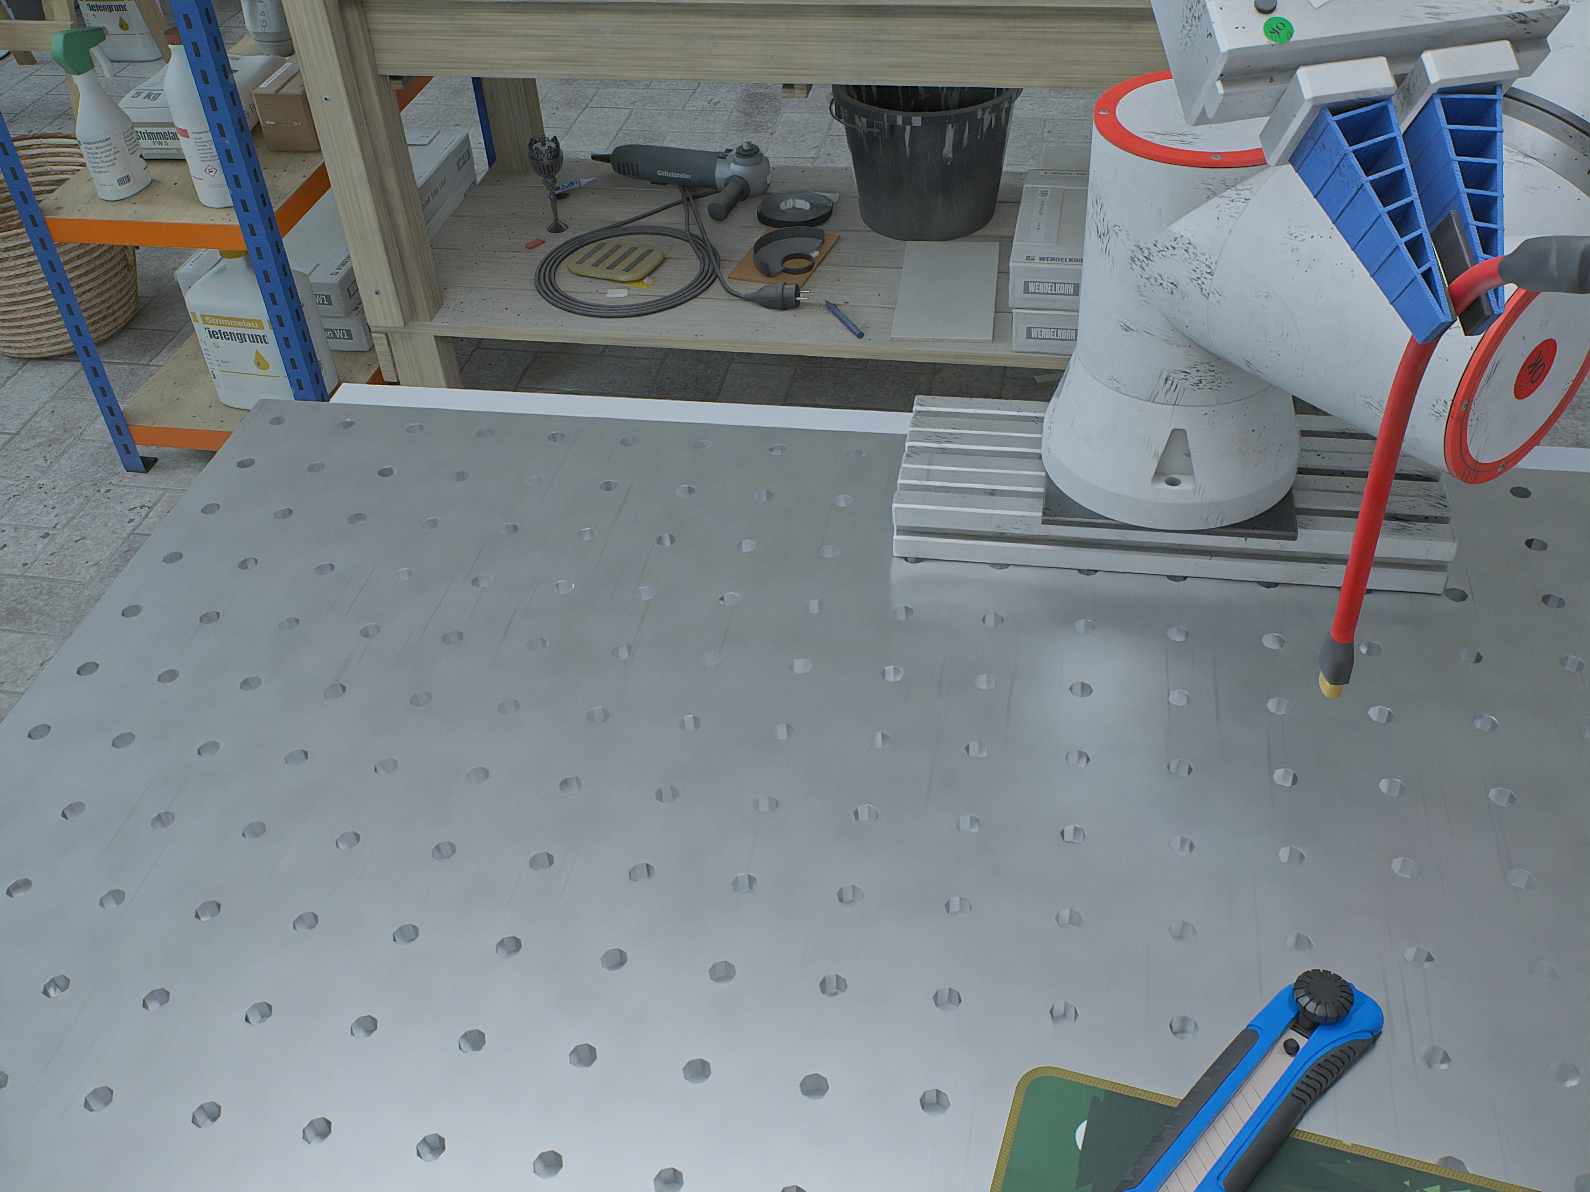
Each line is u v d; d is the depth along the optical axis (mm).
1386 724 798
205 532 988
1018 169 3296
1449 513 865
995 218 2544
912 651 862
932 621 881
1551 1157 612
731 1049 672
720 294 2401
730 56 2033
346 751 827
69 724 857
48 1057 689
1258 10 413
